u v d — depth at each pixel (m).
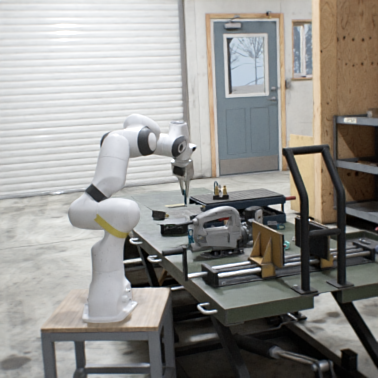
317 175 5.063
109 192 2.100
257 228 2.104
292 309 1.836
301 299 1.841
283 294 1.854
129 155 2.223
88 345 2.873
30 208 6.448
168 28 7.507
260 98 8.111
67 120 7.251
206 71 7.799
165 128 7.657
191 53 7.698
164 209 3.261
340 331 2.899
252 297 1.841
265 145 8.238
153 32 7.452
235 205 2.715
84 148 7.352
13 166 7.098
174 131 2.603
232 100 7.981
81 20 7.155
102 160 2.092
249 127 8.120
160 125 7.628
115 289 2.028
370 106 5.070
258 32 7.962
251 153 8.186
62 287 3.755
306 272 1.849
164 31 7.499
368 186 5.181
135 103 7.495
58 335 1.951
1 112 6.983
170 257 2.322
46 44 7.056
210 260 2.256
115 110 7.424
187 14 7.606
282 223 2.803
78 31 7.159
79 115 7.283
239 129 8.075
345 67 4.936
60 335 1.950
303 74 8.416
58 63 7.122
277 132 8.269
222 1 7.732
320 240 2.032
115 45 7.325
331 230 1.862
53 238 5.050
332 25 4.840
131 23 7.359
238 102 8.014
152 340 1.929
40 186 7.236
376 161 5.131
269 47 8.046
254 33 7.946
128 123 2.286
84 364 2.345
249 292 1.887
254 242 2.141
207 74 7.809
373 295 1.929
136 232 2.769
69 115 7.244
